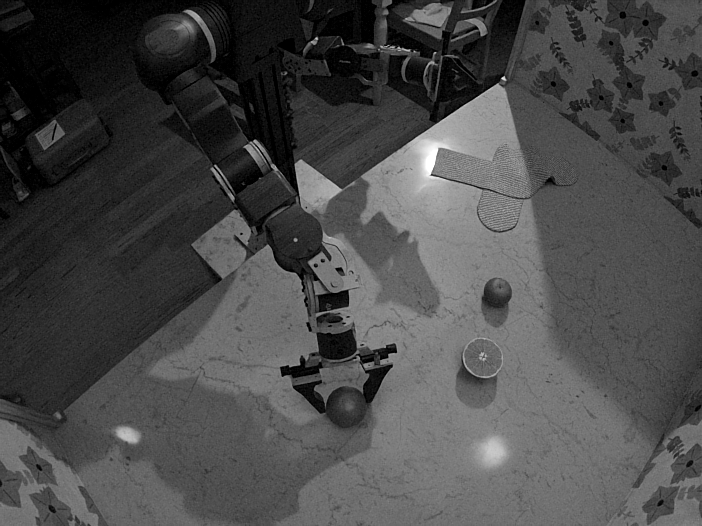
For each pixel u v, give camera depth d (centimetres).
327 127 208.2
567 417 66.4
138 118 215.5
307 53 81.5
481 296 77.2
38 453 53.7
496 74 233.5
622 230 84.7
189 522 58.3
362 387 69.5
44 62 255.4
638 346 72.1
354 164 196.6
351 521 59.4
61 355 151.5
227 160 58.3
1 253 174.6
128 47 254.5
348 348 60.0
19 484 44.7
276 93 76.5
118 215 183.9
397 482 62.3
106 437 64.0
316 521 59.3
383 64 74.5
